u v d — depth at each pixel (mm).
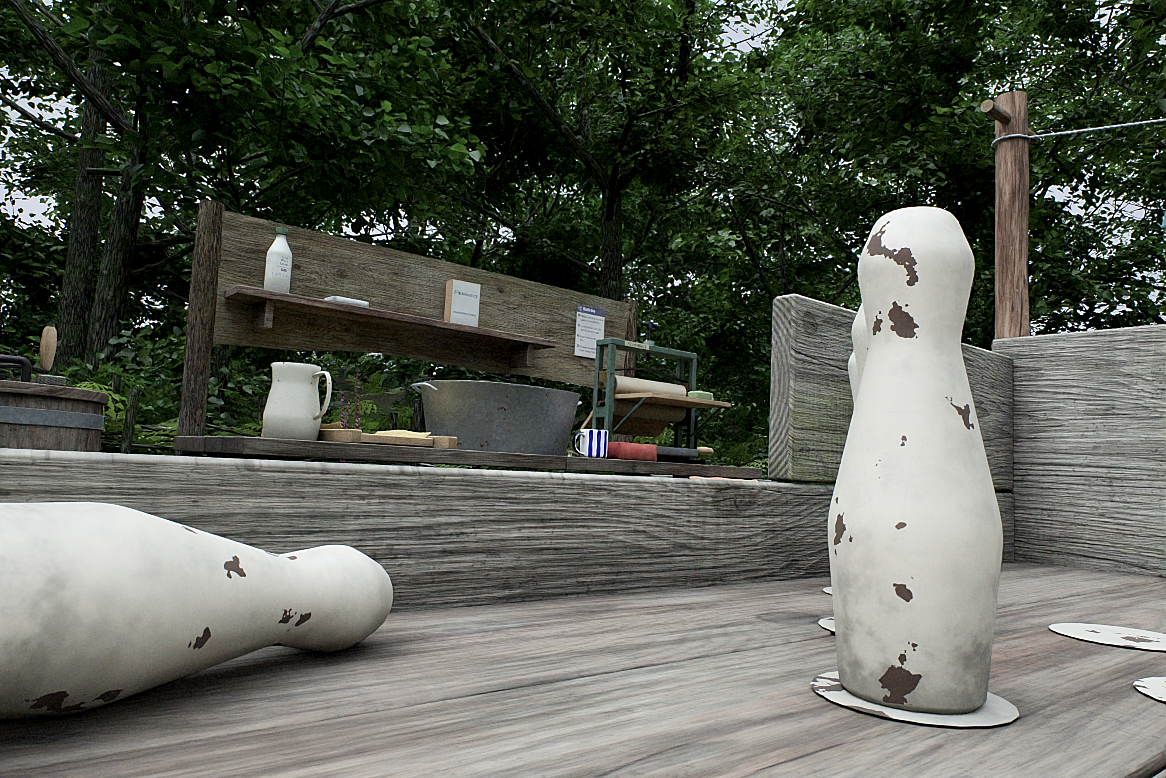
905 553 236
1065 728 230
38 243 16082
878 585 240
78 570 183
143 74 6056
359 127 7597
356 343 2618
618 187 14092
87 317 12936
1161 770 212
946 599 233
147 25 5996
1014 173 2308
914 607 235
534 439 2400
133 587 192
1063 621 421
